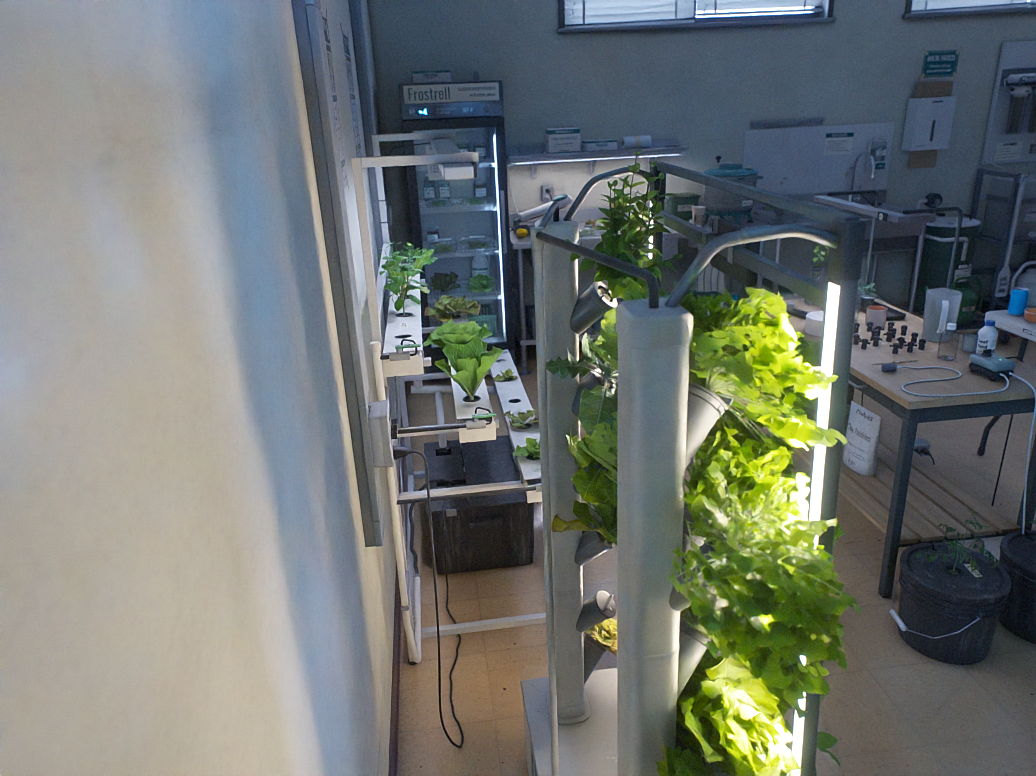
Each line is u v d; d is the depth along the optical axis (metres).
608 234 1.458
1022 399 2.649
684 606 1.060
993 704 2.381
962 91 5.592
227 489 0.773
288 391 1.130
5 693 0.376
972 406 2.631
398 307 2.481
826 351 0.969
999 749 2.227
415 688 2.518
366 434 1.862
